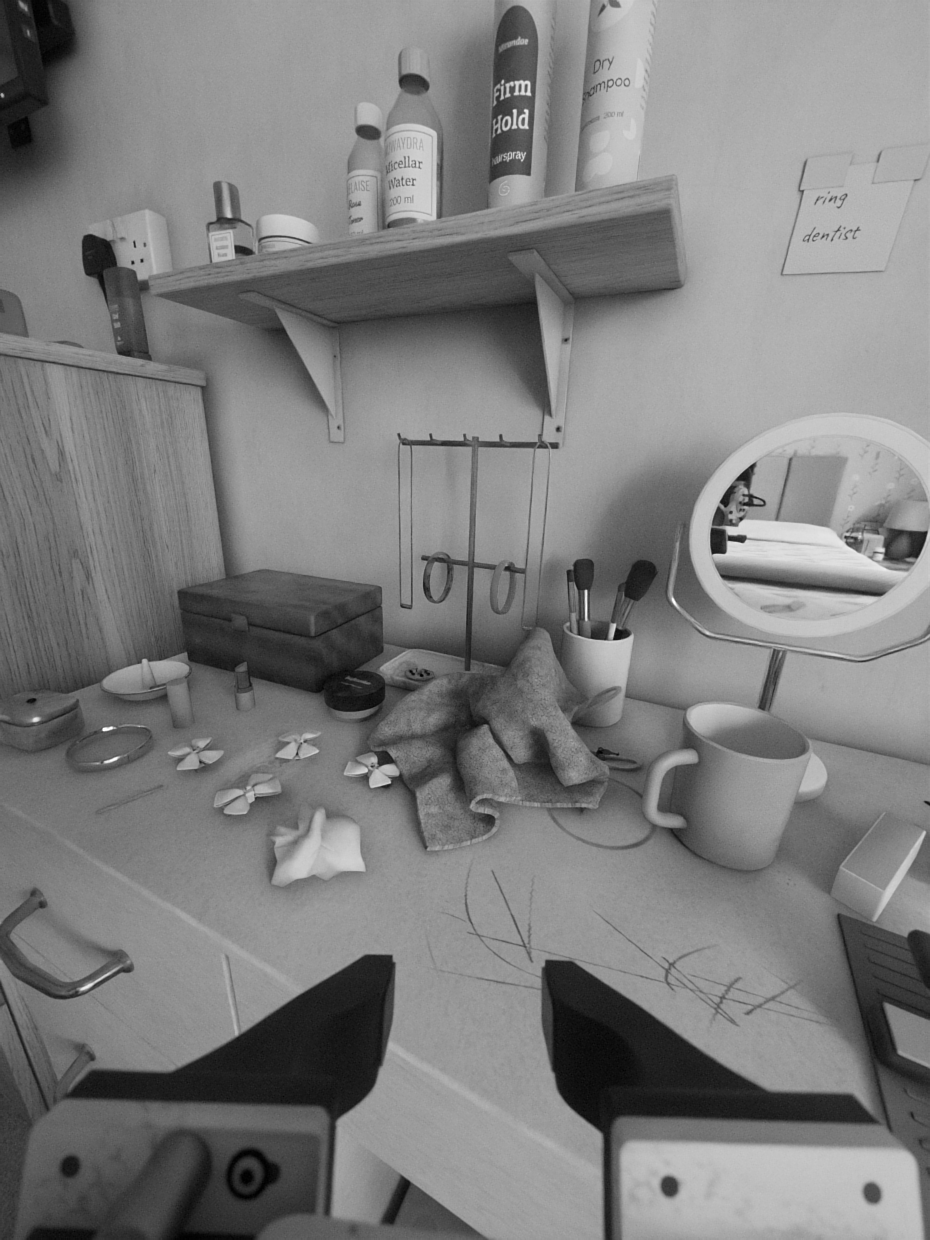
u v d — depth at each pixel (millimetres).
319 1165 69
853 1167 69
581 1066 113
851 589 393
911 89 375
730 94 420
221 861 335
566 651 517
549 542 598
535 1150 206
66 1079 480
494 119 422
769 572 415
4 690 592
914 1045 227
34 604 605
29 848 418
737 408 478
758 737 376
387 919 297
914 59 370
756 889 328
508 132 417
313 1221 57
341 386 665
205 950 321
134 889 315
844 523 383
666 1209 68
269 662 588
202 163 667
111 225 725
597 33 358
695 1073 96
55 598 624
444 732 485
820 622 409
